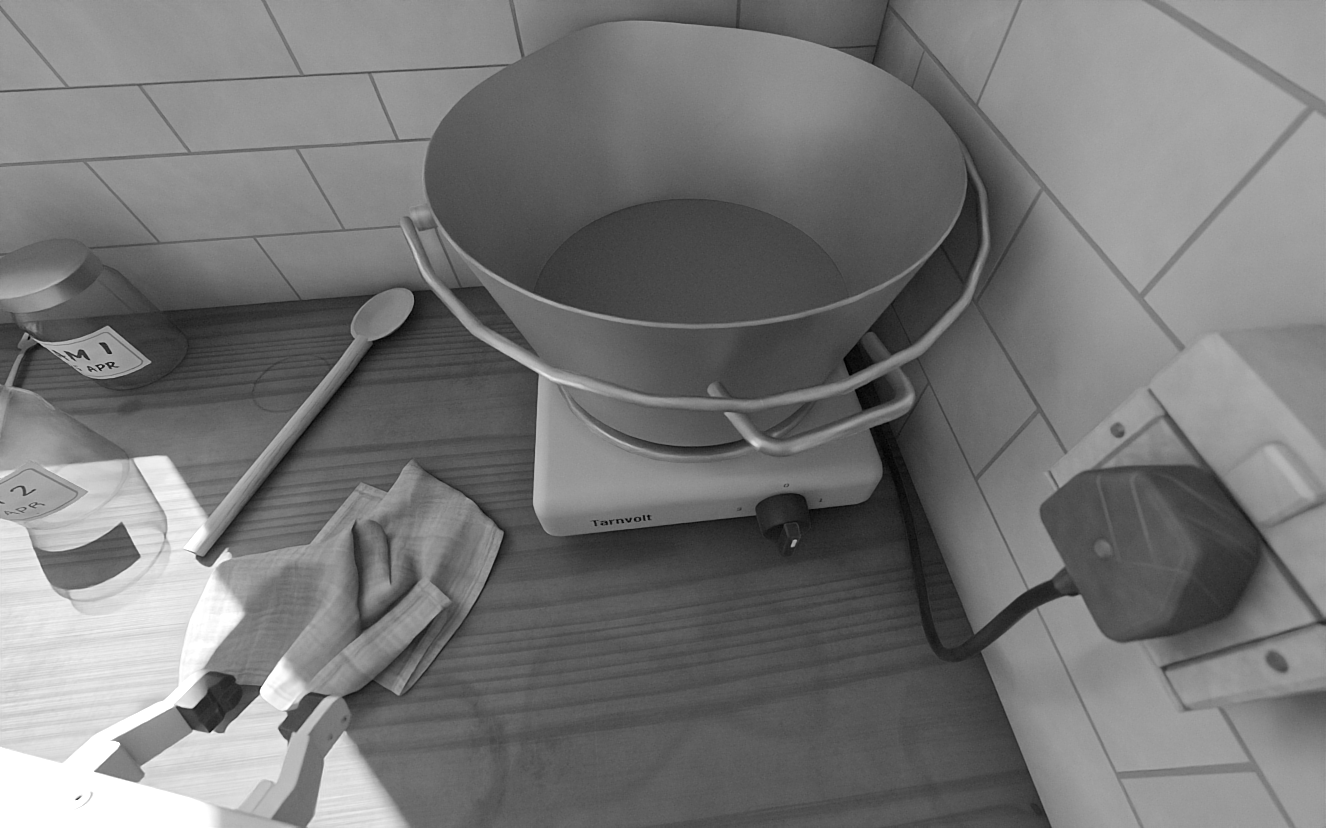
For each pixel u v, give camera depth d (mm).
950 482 367
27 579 378
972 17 301
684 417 299
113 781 195
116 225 453
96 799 189
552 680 341
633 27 377
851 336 266
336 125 411
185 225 460
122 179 424
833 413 383
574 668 345
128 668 345
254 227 468
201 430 449
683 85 394
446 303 239
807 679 342
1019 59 270
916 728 327
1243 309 181
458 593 371
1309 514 135
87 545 392
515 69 339
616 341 228
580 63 374
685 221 427
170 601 369
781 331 221
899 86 325
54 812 186
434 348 500
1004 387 304
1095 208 234
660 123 411
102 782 195
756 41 368
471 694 337
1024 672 309
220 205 450
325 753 226
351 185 449
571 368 281
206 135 406
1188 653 170
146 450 438
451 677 342
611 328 219
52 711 332
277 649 347
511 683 341
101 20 345
